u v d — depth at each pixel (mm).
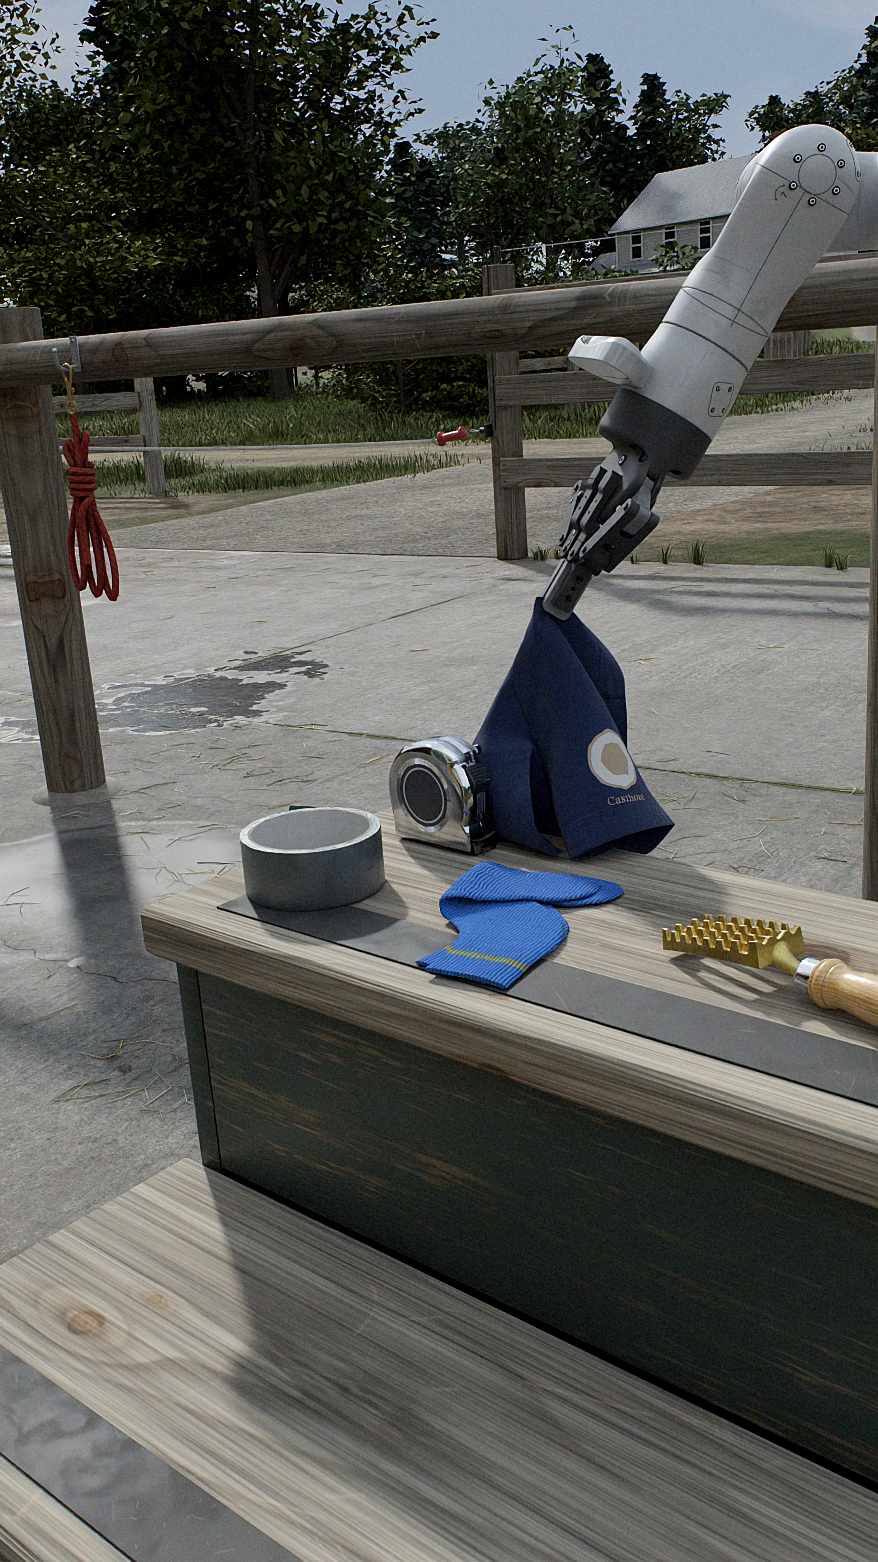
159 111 36616
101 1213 959
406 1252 886
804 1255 680
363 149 35524
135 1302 863
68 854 2947
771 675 4093
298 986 862
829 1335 682
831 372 5641
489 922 877
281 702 4176
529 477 6569
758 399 19736
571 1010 762
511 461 6601
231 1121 977
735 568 6070
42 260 36336
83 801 3297
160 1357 813
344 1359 801
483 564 6701
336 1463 726
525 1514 685
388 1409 761
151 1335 833
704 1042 717
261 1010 919
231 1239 920
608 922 880
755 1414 728
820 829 2787
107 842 3007
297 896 925
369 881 944
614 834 976
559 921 870
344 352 2441
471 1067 801
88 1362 813
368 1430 747
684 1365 752
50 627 3206
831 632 4628
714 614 5073
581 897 908
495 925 872
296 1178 944
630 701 3903
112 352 2747
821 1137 637
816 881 2523
